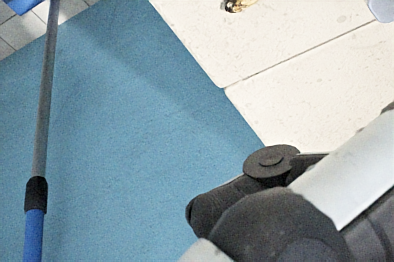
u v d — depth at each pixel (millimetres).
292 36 390
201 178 758
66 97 1116
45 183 844
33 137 1094
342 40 400
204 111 842
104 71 1091
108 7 1264
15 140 1130
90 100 1054
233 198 143
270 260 77
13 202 991
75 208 876
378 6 284
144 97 956
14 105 1234
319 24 382
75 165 949
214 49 394
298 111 465
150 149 860
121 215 804
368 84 443
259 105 453
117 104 991
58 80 1182
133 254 742
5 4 1297
